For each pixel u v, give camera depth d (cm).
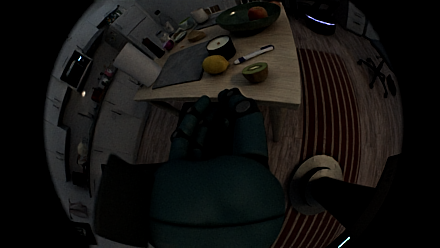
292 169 75.3
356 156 49.7
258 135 7.4
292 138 82.1
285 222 62.1
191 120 12.6
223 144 55.3
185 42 48.8
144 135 165.2
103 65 103.5
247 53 29.1
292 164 76.5
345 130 61.1
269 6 26.5
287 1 111.2
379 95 38.1
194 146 12.5
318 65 84.4
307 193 54.1
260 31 30.2
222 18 34.3
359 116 54.7
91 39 48.1
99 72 103.7
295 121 84.5
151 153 144.8
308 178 58.7
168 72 42.8
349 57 65.3
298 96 20.3
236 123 8.9
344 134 60.9
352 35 59.1
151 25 119.7
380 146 32.8
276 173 79.7
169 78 40.6
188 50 42.3
